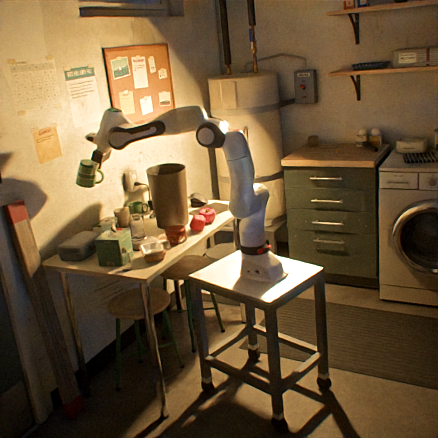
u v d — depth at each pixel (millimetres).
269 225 3648
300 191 3428
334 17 3455
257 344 2806
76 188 2642
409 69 3095
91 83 2697
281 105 3604
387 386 2511
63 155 2551
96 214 2784
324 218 3410
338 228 3387
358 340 2894
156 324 3292
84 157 2681
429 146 3435
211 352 2559
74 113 2601
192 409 2490
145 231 2714
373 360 2709
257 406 2465
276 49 3695
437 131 3234
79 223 2674
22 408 2409
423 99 3364
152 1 3513
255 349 2802
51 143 2478
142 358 2906
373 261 3349
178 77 3414
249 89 3382
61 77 2513
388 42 3354
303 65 3600
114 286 2948
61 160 2541
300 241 3540
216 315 3327
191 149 3605
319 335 2442
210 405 2505
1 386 2300
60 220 2556
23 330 2371
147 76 3097
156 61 3169
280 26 3633
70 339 2660
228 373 2420
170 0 3452
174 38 3349
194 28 3557
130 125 2317
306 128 3773
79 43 2607
